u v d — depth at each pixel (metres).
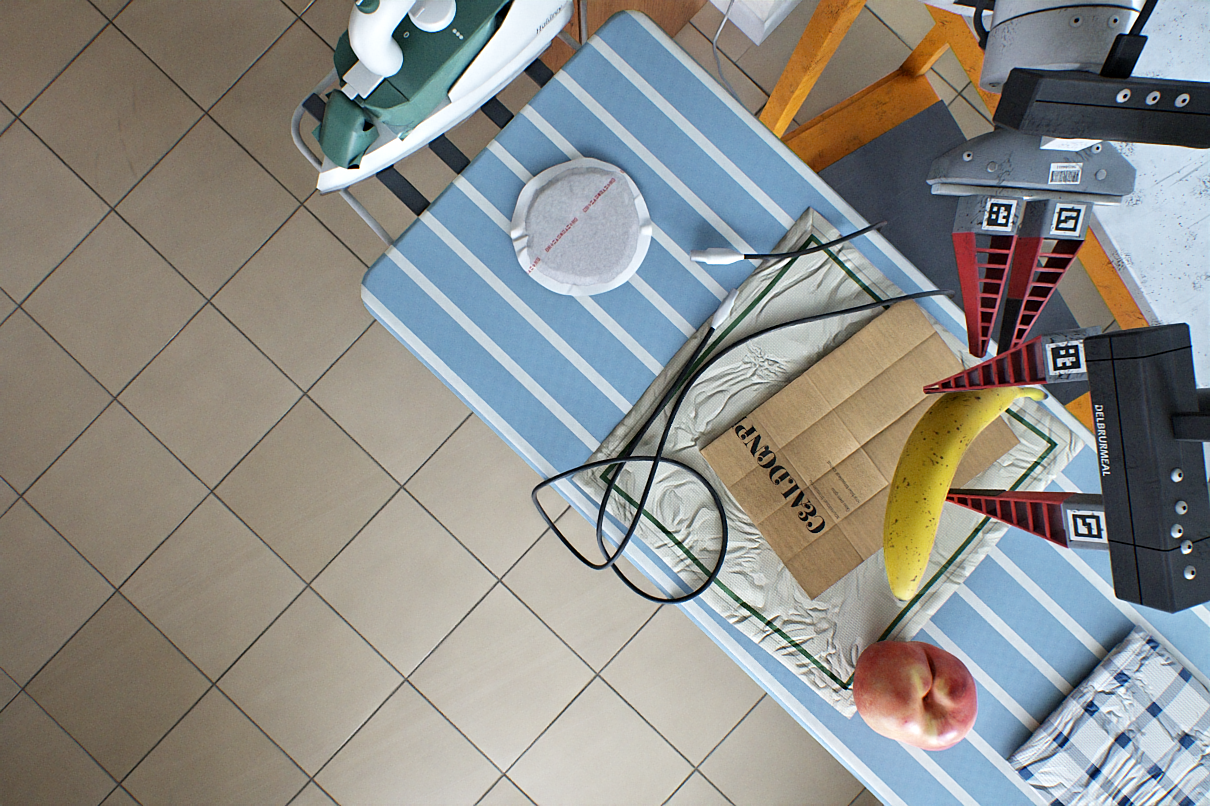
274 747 1.462
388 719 1.463
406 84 0.541
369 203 1.486
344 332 1.481
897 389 0.592
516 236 0.596
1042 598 0.593
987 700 0.591
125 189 1.487
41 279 1.482
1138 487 0.288
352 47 0.510
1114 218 0.637
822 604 0.593
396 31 0.541
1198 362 0.634
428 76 0.541
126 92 1.491
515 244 0.595
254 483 1.474
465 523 1.472
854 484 0.591
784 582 0.593
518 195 0.600
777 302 0.598
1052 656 0.592
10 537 1.471
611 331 0.598
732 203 0.600
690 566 0.593
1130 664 0.584
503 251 0.599
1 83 1.491
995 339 1.229
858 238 0.600
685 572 0.593
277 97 1.492
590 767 1.462
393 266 0.599
